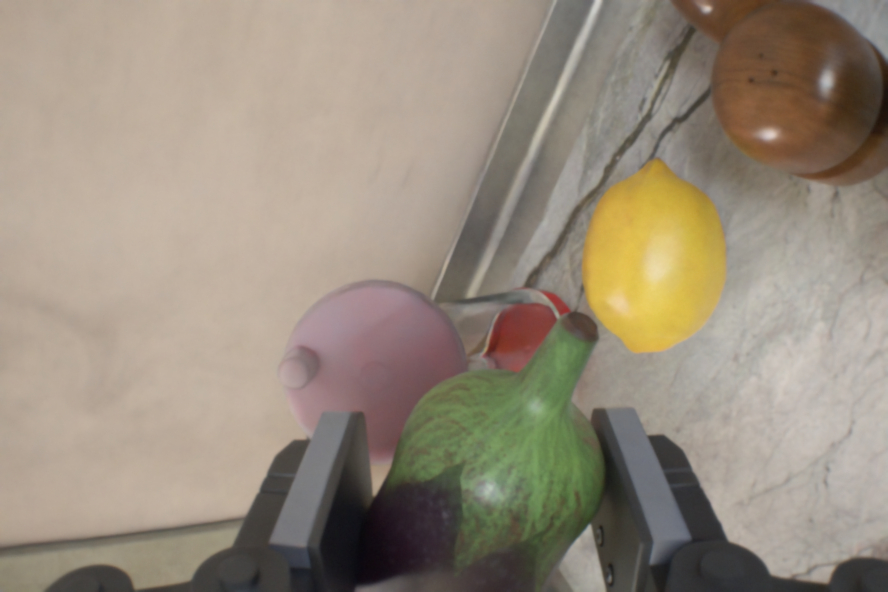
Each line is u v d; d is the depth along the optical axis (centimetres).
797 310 20.7
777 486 21.2
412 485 8.9
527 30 31.3
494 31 30.5
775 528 21.2
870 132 16.1
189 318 32.6
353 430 10.1
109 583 6.6
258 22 24.9
